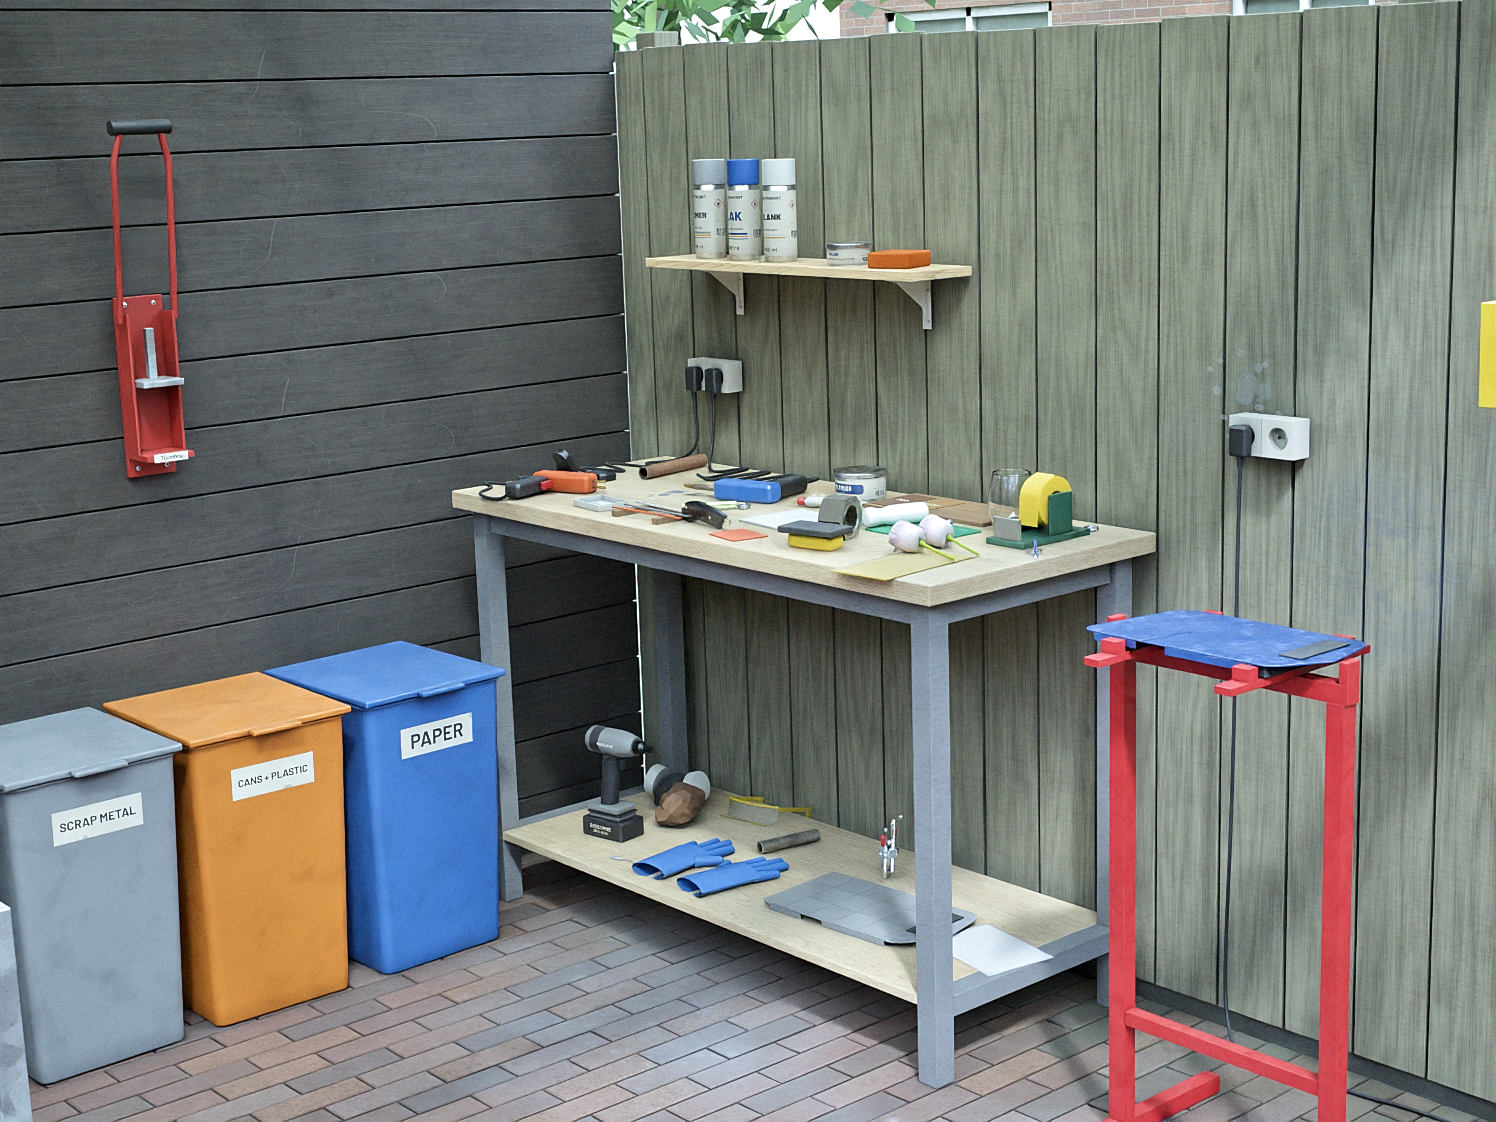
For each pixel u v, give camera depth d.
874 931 4.065
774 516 4.202
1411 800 3.654
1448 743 3.583
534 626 5.008
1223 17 3.697
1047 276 4.080
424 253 4.689
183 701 4.282
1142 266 3.908
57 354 4.187
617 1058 3.978
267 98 4.403
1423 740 3.619
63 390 4.204
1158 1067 3.873
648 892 4.368
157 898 4.024
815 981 4.295
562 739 5.103
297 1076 3.949
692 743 5.119
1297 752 3.816
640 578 5.174
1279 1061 3.358
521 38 4.778
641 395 5.063
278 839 4.170
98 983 3.971
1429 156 3.446
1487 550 3.476
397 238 4.641
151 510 4.355
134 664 4.374
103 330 4.241
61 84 4.142
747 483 4.375
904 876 4.391
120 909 3.977
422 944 4.429
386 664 4.518
